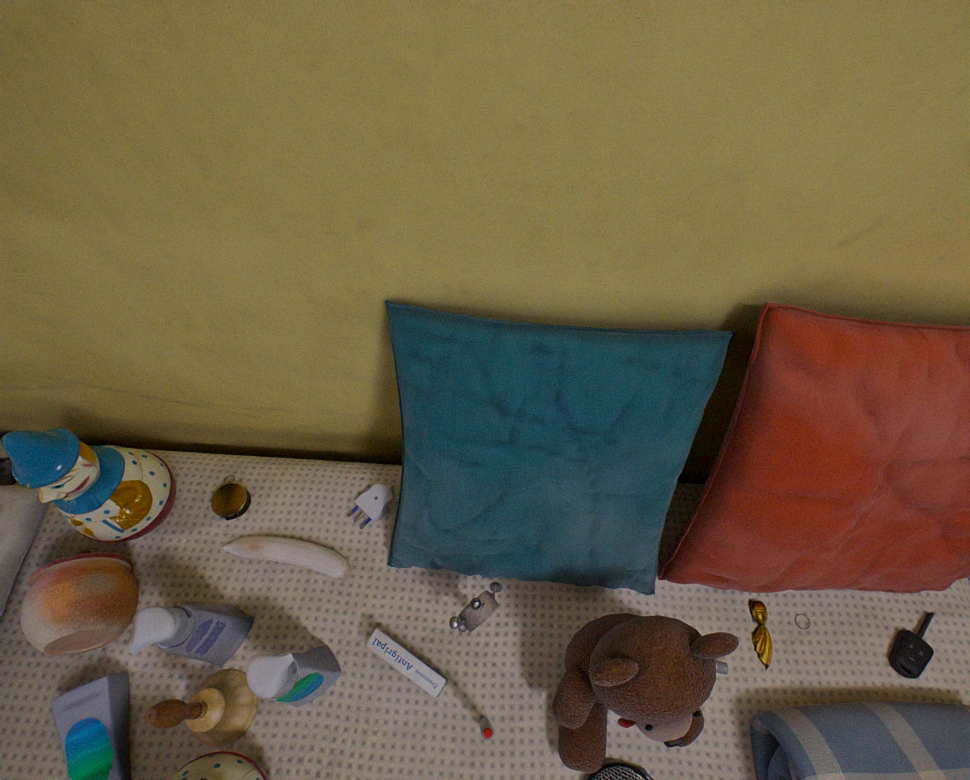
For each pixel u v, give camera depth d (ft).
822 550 1.866
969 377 1.554
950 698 2.125
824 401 1.554
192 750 1.974
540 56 1.032
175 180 1.352
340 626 2.189
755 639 2.194
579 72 1.056
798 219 1.352
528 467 1.859
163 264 1.646
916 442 1.585
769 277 1.547
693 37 0.987
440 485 1.884
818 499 1.715
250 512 2.403
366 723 2.030
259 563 2.299
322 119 1.178
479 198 1.349
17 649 2.116
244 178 1.334
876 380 1.515
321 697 2.067
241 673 2.081
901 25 0.950
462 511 1.921
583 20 0.972
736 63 1.024
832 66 1.019
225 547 2.275
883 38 0.971
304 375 2.232
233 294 1.762
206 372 2.256
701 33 0.980
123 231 1.527
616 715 2.066
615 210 1.359
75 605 1.880
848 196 1.281
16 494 2.122
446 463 1.835
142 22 1.018
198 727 1.856
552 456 1.845
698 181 1.267
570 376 1.706
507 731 2.030
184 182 1.356
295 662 1.737
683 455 1.811
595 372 1.689
